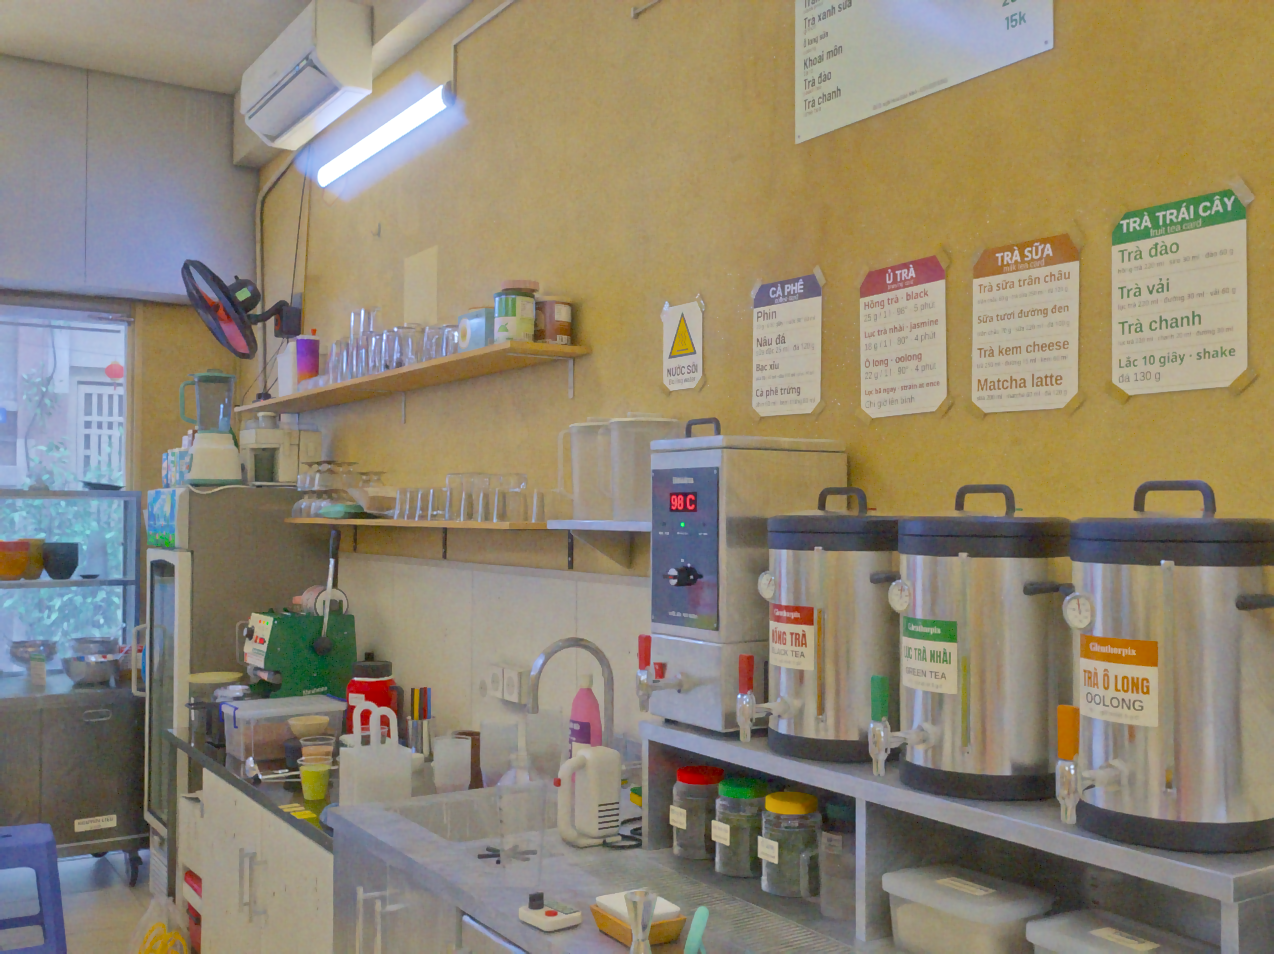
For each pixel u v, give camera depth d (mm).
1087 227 1912
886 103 2275
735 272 2655
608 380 3081
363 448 4484
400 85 4241
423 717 3760
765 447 2212
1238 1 1712
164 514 4516
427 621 3956
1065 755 1451
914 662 1782
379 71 4370
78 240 5218
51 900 3917
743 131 2639
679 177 2836
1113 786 1488
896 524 1985
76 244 5214
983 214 2084
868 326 2308
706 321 2740
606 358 3091
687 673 2239
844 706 1962
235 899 3472
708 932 1884
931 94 2188
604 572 3084
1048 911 1923
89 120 5249
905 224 2237
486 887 2105
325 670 4076
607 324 3089
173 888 4225
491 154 3647
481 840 2408
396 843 2381
